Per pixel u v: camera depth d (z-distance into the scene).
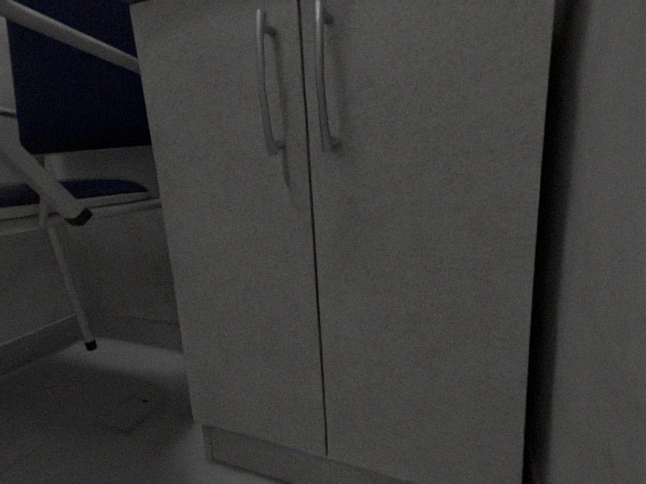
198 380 0.597
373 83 0.394
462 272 0.402
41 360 1.049
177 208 0.534
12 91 0.979
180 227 0.540
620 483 0.238
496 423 0.426
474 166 0.375
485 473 0.444
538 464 0.487
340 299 0.466
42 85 0.825
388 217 0.420
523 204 0.366
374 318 0.454
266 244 0.490
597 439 0.278
